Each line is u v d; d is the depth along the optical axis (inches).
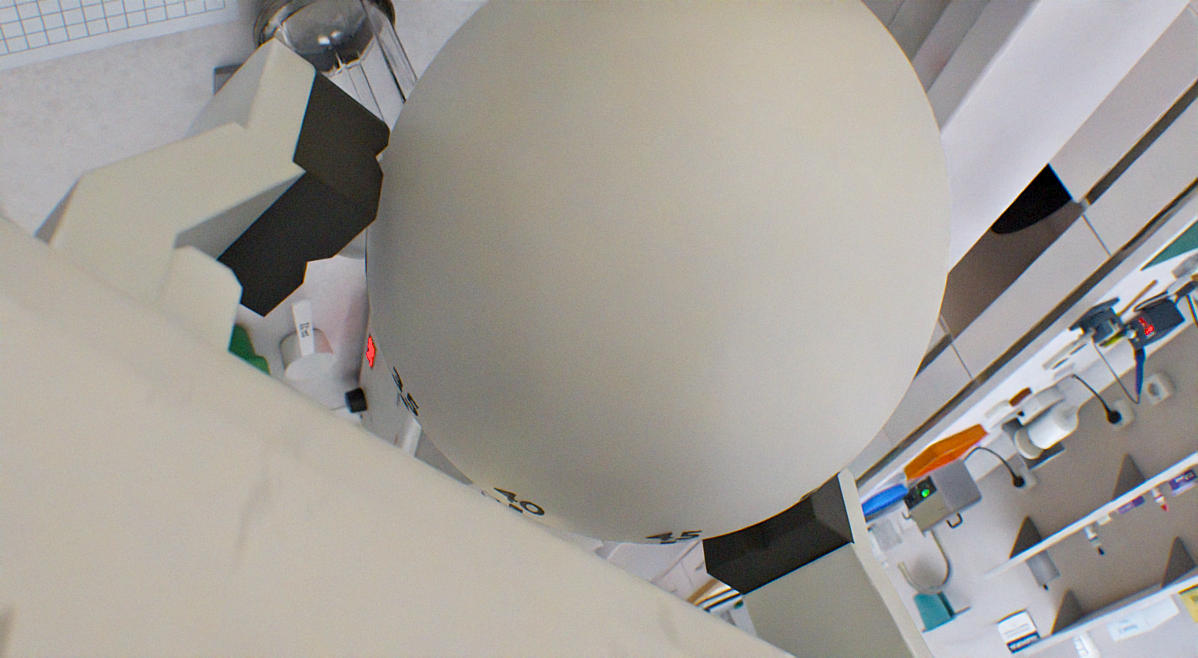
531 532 2.87
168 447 2.05
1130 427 115.34
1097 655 121.39
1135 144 79.80
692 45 3.03
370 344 34.10
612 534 4.41
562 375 3.44
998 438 135.83
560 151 3.13
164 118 22.64
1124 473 114.63
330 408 39.71
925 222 3.49
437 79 3.77
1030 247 115.35
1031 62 18.34
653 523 4.17
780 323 3.23
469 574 2.54
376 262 4.20
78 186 2.62
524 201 3.23
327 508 2.30
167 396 2.12
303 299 30.19
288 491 2.24
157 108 22.27
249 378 2.37
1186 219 76.44
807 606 5.43
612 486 3.86
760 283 3.13
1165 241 78.75
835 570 5.37
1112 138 81.14
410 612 2.33
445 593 2.44
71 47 19.11
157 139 23.12
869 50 3.29
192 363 2.25
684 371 3.31
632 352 3.28
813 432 3.71
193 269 2.79
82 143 22.10
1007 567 128.81
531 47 3.29
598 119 3.07
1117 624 115.30
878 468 123.94
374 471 2.51
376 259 4.20
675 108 3.00
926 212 3.48
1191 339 104.91
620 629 2.88
